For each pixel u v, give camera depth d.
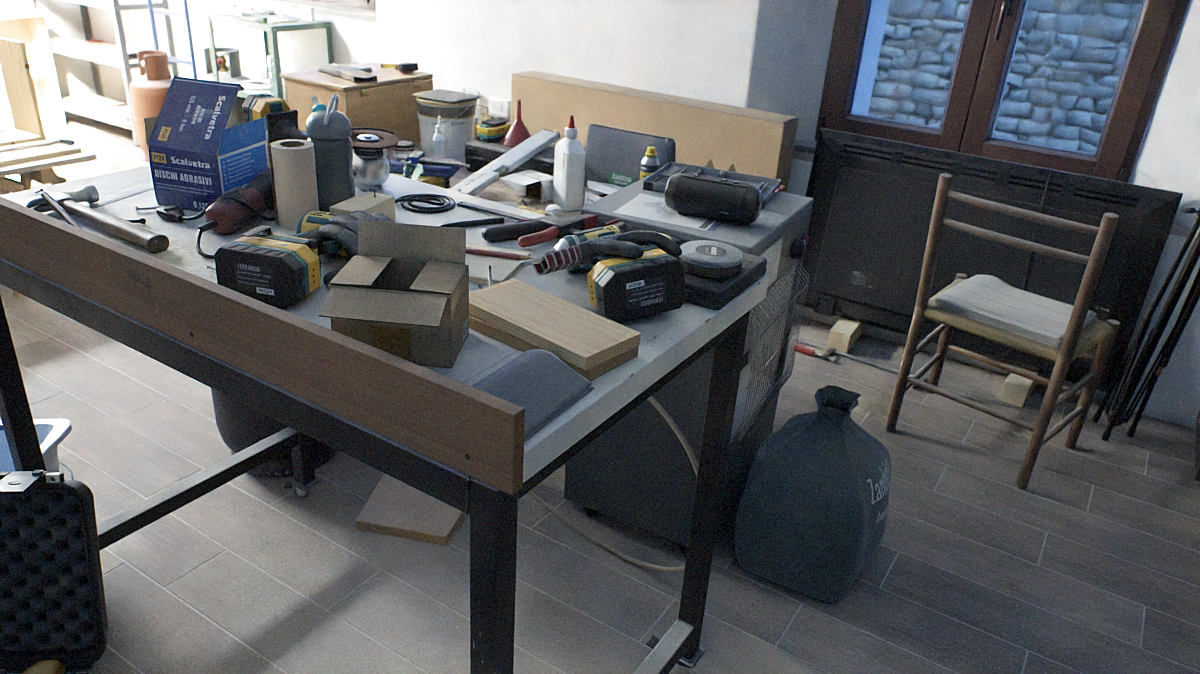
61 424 2.024
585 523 2.354
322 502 2.365
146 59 4.860
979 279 2.843
